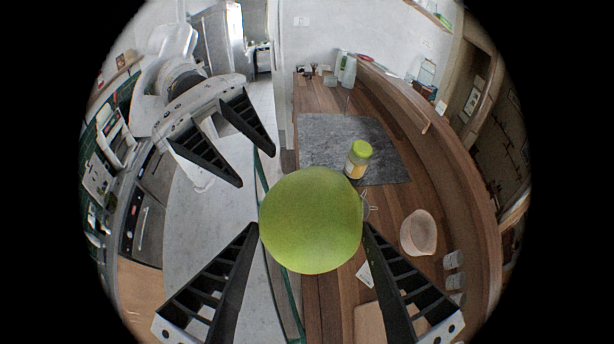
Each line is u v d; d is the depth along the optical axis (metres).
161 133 0.088
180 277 0.270
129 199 0.383
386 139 0.561
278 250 0.072
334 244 0.065
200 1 0.699
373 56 0.896
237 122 0.118
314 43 0.842
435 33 0.474
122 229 0.273
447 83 0.885
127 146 0.523
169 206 0.406
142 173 0.547
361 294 0.257
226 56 1.540
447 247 0.287
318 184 0.073
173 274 0.267
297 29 0.738
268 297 0.290
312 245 0.064
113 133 0.264
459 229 0.269
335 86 0.853
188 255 0.321
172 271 0.272
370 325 0.200
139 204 0.473
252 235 0.083
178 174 0.496
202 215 0.405
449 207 0.337
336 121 0.607
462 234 0.249
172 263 0.288
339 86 0.863
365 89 0.881
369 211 0.349
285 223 0.069
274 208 0.074
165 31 0.095
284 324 0.756
